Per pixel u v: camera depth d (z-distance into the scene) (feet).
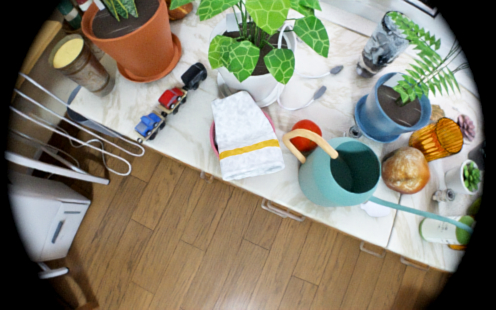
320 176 1.050
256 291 2.806
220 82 1.542
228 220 3.055
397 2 1.514
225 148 1.223
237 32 1.256
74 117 2.711
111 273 2.848
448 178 1.344
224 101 1.198
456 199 1.352
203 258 2.921
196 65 1.489
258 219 3.058
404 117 1.219
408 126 1.206
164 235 3.000
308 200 1.365
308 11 0.890
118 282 2.817
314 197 1.227
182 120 1.511
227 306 2.754
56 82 2.874
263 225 3.036
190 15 1.771
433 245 1.274
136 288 2.802
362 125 1.469
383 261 2.886
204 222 3.048
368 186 1.163
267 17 0.689
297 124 1.327
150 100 1.554
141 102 1.550
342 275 2.847
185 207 3.103
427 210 1.338
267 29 0.698
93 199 3.126
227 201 3.124
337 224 1.325
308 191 1.251
